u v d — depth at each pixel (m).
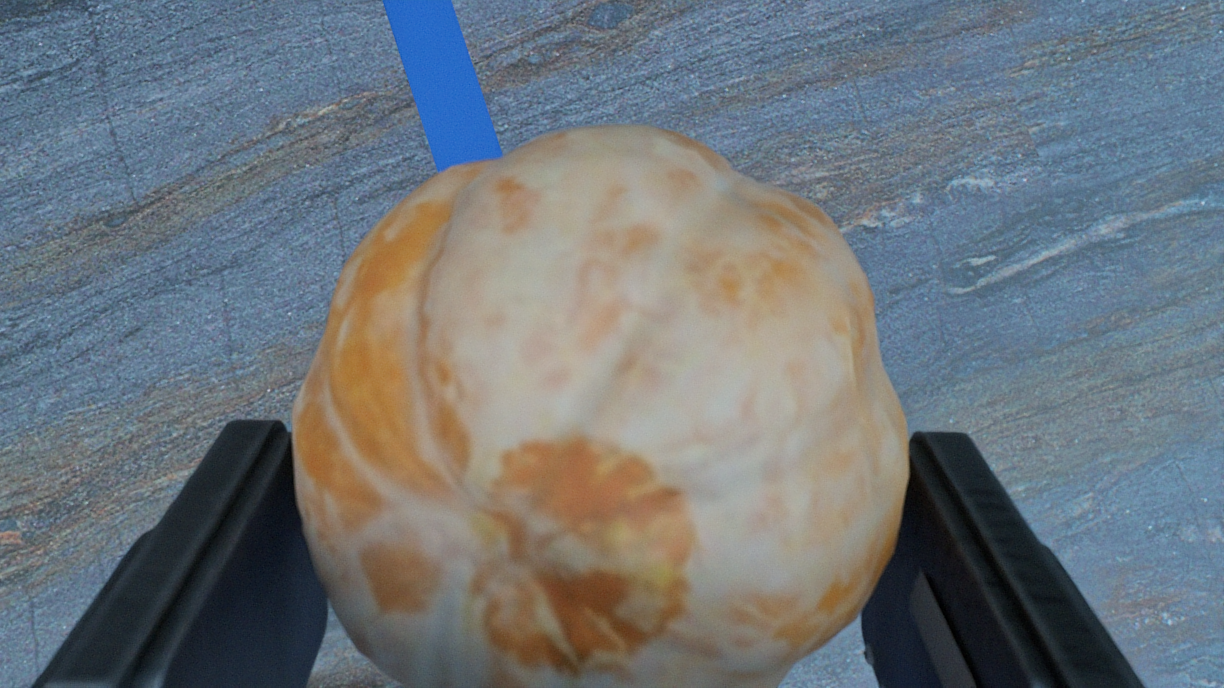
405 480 0.080
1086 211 0.414
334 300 0.090
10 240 0.395
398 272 0.084
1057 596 0.077
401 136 0.408
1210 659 0.389
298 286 0.397
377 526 0.083
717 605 0.074
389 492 0.082
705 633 0.075
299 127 0.407
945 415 0.399
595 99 0.413
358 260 0.091
